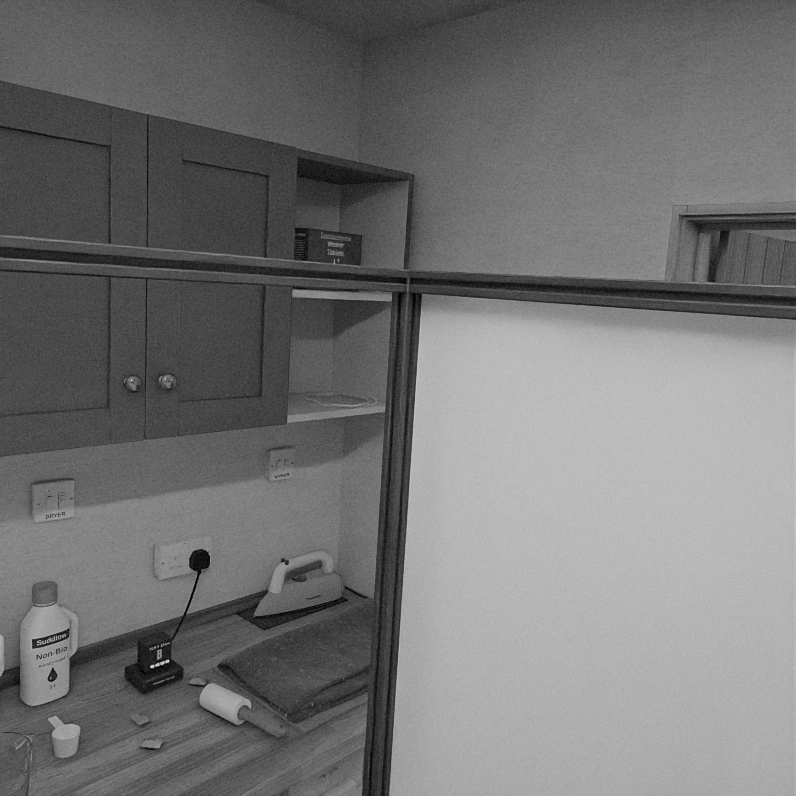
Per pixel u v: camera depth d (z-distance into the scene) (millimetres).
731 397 499
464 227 1927
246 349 1642
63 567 1726
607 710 578
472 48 1874
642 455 545
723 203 1484
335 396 2102
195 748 1478
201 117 1807
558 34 1708
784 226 1476
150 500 1858
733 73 1457
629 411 549
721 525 510
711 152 1493
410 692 722
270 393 1697
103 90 1634
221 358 1600
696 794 535
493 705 654
